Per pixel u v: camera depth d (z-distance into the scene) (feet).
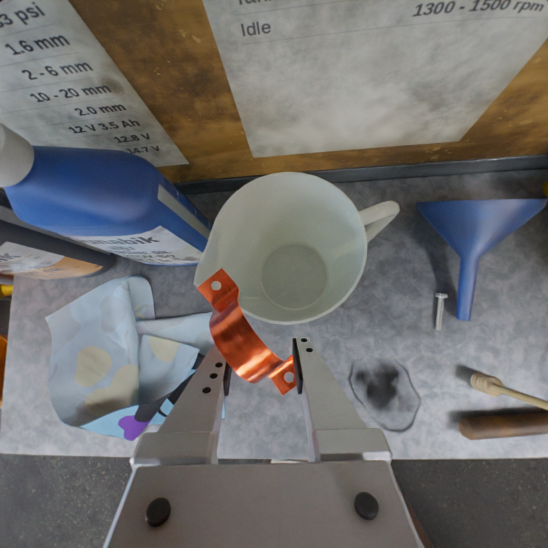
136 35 0.568
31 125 0.808
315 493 0.260
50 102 0.728
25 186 0.601
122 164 0.677
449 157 1.069
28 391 1.228
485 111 0.824
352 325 1.138
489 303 1.099
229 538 0.229
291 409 1.113
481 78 0.703
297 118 0.832
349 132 0.904
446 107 0.803
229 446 1.115
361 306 1.145
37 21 0.524
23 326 1.275
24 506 4.055
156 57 0.619
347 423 0.363
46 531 3.973
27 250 0.880
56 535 3.952
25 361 1.250
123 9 0.518
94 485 4.005
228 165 1.077
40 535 3.972
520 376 1.051
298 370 0.461
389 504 0.252
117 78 0.667
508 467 3.544
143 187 0.688
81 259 1.086
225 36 0.578
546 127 0.902
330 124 0.863
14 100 0.714
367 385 1.098
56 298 1.279
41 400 1.216
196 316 1.191
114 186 0.661
